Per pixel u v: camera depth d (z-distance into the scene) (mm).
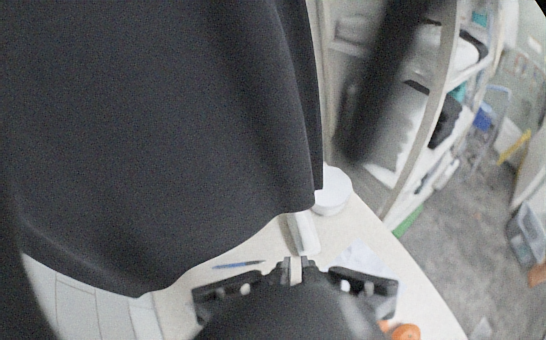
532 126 660
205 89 142
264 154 215
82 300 207
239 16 100
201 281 439
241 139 194
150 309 387
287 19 141
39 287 125
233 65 134
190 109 142
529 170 626
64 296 170
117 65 85
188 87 131
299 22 142
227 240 283
